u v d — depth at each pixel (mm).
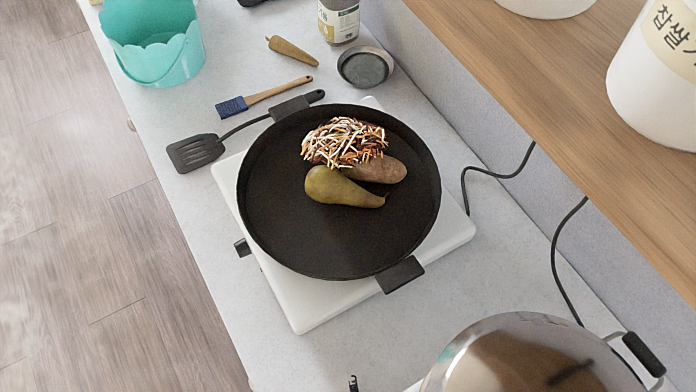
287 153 866
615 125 389
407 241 782
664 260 339
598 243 756
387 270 727
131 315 1593
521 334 511
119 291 1633
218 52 1079
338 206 813
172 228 1752
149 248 1712
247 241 806
